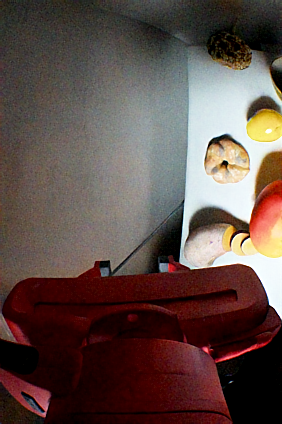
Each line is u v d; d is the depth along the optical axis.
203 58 0.417
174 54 0.524
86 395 0.062
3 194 0.301
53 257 0.394
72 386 0.068
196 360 0.086
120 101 0.431
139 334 0.135
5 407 0.321
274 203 0.323
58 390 0.065
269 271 0.456
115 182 0.474
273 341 1.294
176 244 0.746
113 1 0.277
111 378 0.071
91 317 0.146
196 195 0.528
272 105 0.364
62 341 0.131
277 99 0.352
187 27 0.416
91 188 0.429
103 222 0.473
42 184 0.349
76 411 0.053
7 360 0.082
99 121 0.406
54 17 0.253
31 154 0.322
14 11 0.204
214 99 0.438
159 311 0.135
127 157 0.484
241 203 0.466
